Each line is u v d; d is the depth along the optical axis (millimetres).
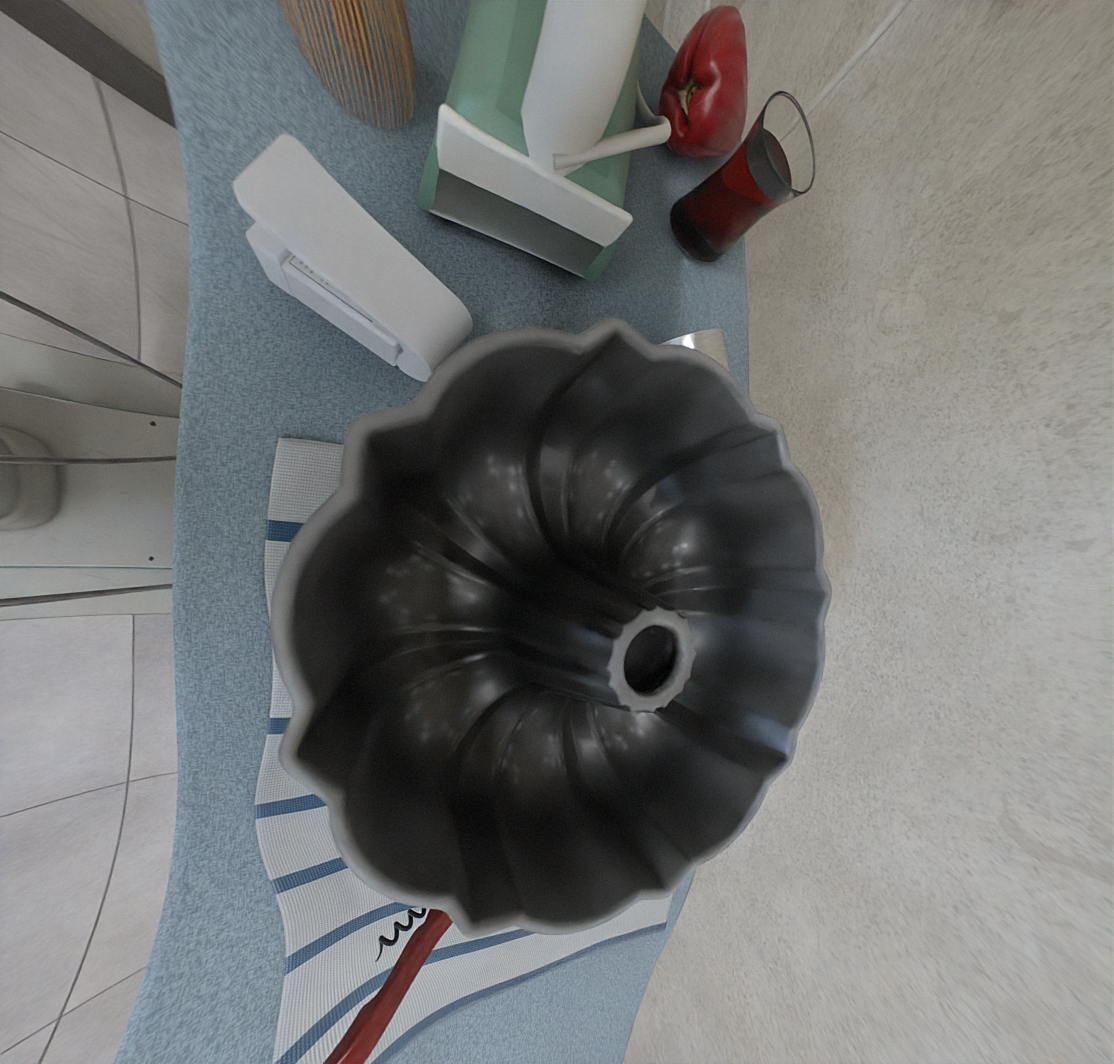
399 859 120
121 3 628
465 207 177
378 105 178
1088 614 225
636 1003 298
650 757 244
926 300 307
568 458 223
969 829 265
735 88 220
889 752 321
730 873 475
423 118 188
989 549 266
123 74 690
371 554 169
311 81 167
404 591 194
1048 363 244
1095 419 228
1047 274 250
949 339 292
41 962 732
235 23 157
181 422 154
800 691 210
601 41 113
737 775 204
